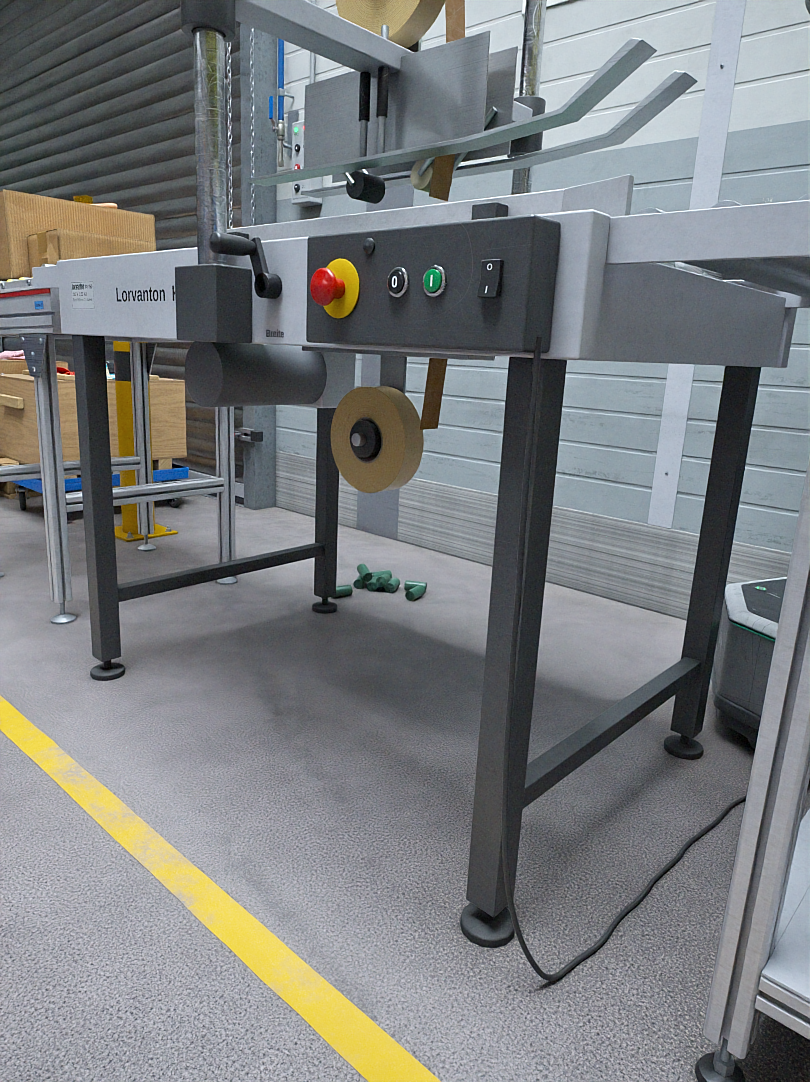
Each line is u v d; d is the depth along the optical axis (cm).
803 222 59.1
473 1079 73.8
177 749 130.5
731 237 62.8
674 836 112.9
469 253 70.8
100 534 148.3
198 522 292.0
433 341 75.4
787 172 173.5
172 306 115.5
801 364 177.8
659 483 206.0
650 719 149.3
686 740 136.8
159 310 118.1
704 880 103.7
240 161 290.8
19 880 97.7
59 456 175.6
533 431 71.4
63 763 124.5
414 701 152.3
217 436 210.0
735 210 62.3
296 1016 79.8
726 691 139.3
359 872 102.1
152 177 333.5
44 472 176.2
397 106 117.0
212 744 132.6
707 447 195.8
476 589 225.7
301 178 131.8
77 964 85.1
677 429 200.2
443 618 200.0
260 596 210.6
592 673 169.7
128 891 96.7
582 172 207.3
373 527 285.7
